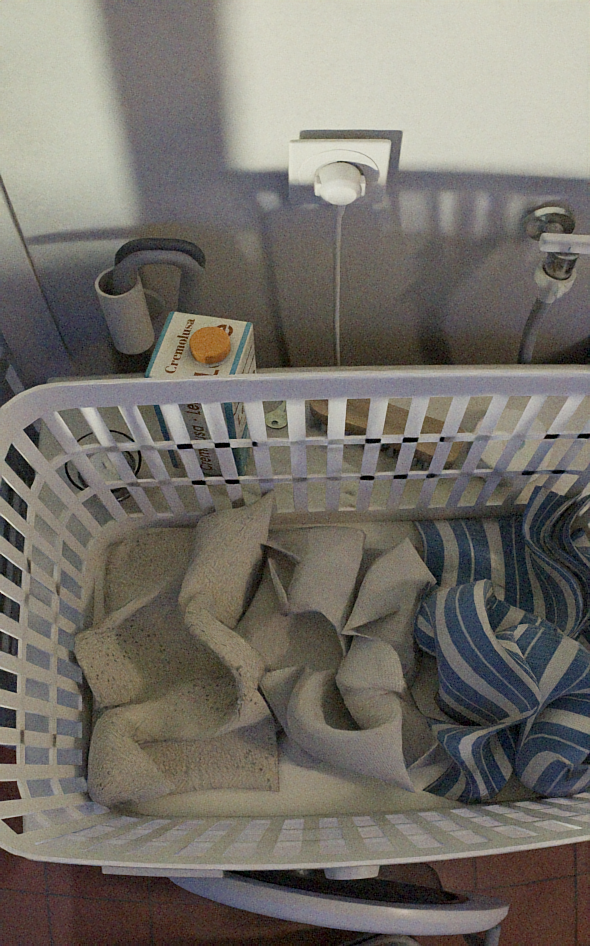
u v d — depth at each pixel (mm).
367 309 896
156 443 659
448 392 610
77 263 795
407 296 875
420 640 674
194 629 646
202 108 611
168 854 467
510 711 633
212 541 705
